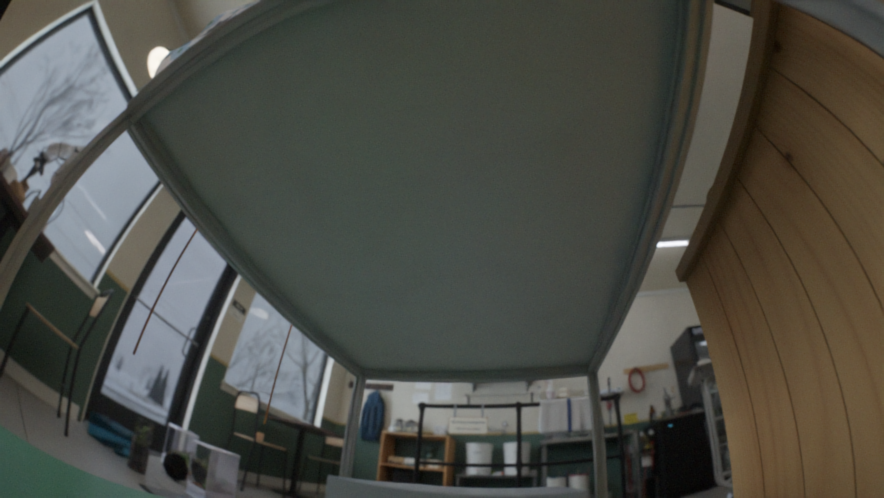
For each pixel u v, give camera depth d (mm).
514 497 317
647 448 2703
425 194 540
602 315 837
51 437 321
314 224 605
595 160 465
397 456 3548
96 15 633
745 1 471
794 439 273
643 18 280
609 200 525
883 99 91
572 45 328
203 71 328
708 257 620
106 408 1066
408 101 406
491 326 900
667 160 407
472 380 1182
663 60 319
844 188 202
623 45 316
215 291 2411
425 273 717
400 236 625
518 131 438
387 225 602
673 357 3565
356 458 3586
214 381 2121
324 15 299
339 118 424
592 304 793
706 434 2440
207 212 566
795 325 323
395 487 345
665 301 4207
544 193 525
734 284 515
